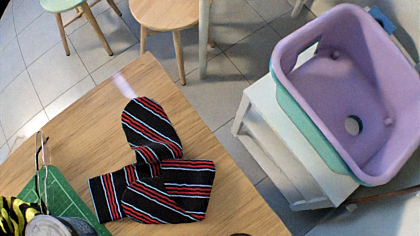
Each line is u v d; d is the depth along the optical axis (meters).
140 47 1.434
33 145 0.486
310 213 1.355
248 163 1.409
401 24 1.088
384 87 0.932
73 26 1.573
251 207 0.479
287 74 0.964
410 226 0.583
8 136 1.377
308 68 0.989
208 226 0.467
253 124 1.179
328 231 1.070
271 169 1.346
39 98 1.446
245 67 1.542
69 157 0.485
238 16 1.628
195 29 1.591
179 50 1.265
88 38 1.553
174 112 0.516
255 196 0.484
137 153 0.458
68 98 1.454
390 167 0.721
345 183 0.919
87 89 1.472
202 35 1.153
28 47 1.529
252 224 0.471
